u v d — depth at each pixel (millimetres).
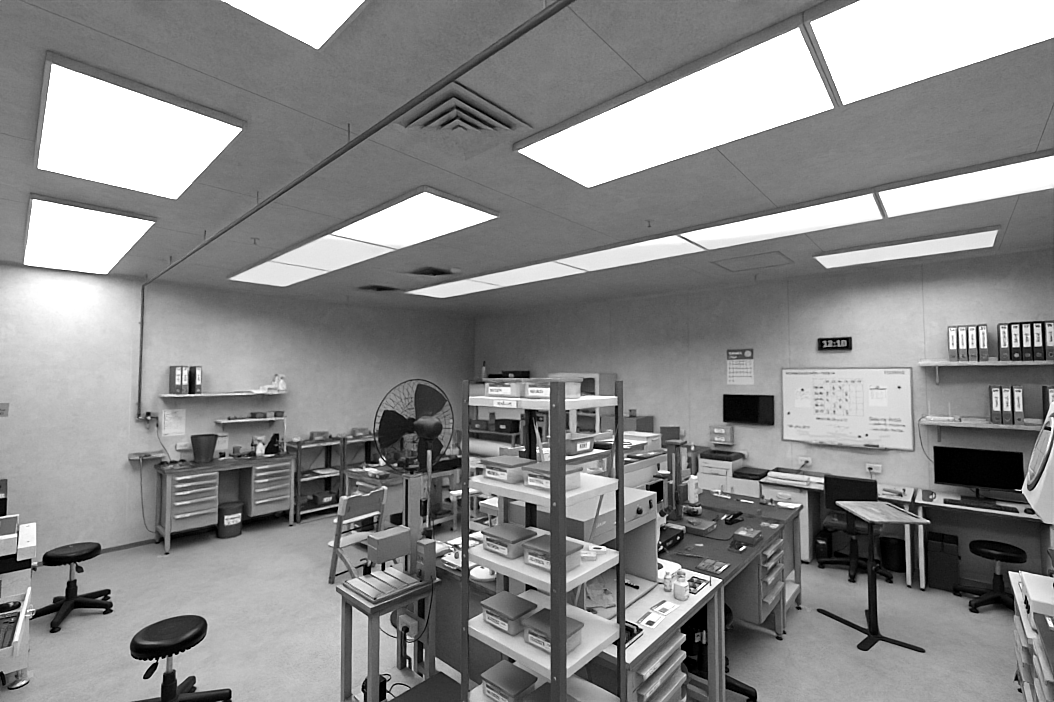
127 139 2071
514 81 1728
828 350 4926
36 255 4043
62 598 3594
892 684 2747
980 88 1767
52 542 4545
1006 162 2337
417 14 1405
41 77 1689
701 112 1873
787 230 3402
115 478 4904
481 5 1371
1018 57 1593
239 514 5349
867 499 4088
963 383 4218
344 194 2800
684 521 3213
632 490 2365
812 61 1567
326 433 6414
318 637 3265
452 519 5498
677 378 6028
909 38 1458
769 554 2946
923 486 4382
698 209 3066
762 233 3474
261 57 1591
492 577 2336
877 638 3216
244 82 1727
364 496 4220
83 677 2822
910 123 2016
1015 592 2483
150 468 5122
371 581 2369
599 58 1603
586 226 3413
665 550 2788
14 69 1643
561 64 1633
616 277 5188
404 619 2472
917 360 4439
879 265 4629
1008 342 3829
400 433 3650
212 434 5464
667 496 3419
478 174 2527
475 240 3760
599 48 1554
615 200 2907
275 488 5542
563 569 1431
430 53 1576
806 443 5036
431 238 3583
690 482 3184
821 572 4322
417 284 5560
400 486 4821
